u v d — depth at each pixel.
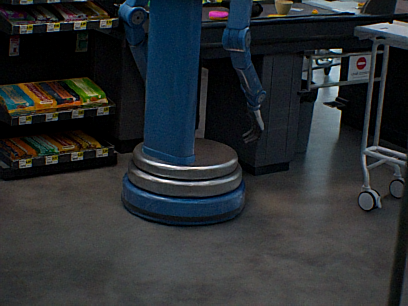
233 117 5.530
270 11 5.527
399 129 6.121
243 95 5.424
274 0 5.784
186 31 4.505
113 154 5.448
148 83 4.718
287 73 5.353
